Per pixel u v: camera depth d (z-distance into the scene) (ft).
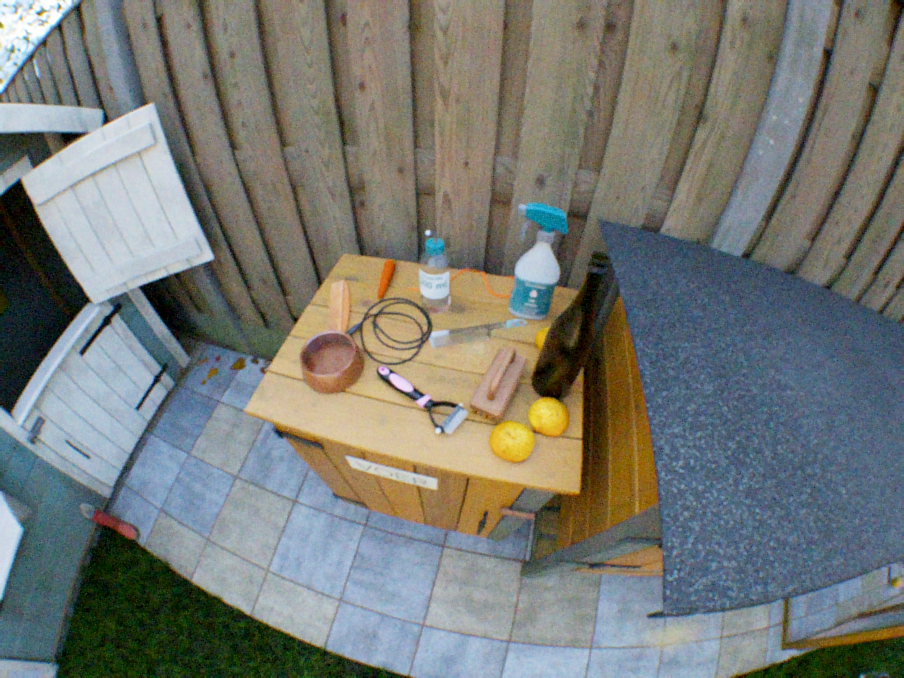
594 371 2.878
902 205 1.180
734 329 1.563
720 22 1.254
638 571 2.121
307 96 2.318
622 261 2.005
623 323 2.364
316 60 2.082
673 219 2.364
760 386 1.259
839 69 0.916
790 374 1.309
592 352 3.051
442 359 2.344
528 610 3.202
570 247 2.955
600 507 1.999
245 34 1.930
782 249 2.144
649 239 2.285
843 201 1.568
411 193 2.829
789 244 2.083
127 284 3.311
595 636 2.903
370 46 1.961
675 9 1.278
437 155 2.523
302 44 1.989
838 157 1.372
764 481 0.914
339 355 2.330
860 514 0.672
